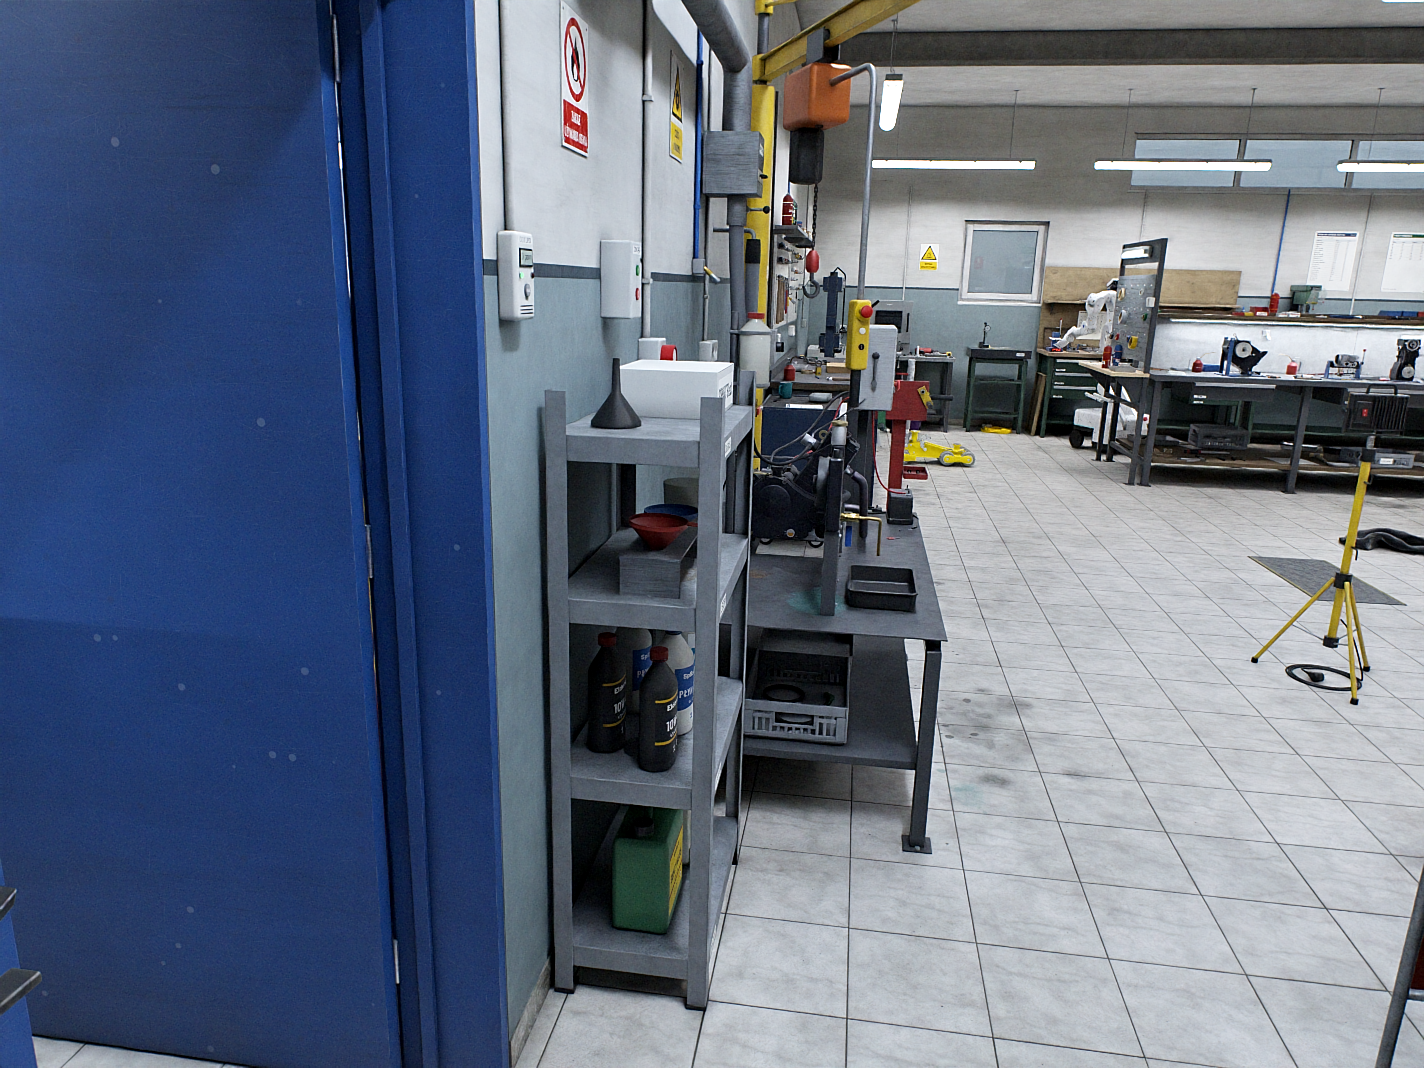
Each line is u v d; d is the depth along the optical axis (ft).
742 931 7.531
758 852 8.587
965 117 33.582
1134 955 7.374
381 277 4.834
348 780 5.470
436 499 5.127
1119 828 9.126
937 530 20.277
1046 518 21.615
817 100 10.384
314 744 5.443
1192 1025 6.681
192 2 4.530
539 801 6.387
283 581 5.216
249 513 5.145
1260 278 33.428
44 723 5.678
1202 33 23.118
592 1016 6.620
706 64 10.951
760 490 10.396
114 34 4.620
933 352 33.985
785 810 9.286
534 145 5.513
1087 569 17.692
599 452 5.829
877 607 8.866
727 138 10.684
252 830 5.651
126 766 5.669
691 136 10.311
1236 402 32.385
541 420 5.940
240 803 5.616
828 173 34.701
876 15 9.224
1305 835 9.089
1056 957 7.330
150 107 4.682
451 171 4.692
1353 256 32.823
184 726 5.540
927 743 8.442
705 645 6.022
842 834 8.904
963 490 24.416
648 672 6.412
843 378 20.640
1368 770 10.382
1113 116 32.887
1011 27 23.397
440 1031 6.000
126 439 5.142
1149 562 18.265
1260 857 8.712
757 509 10.453
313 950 5.804
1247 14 21.817
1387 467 24.951
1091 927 7.688
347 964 5.793
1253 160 29.837
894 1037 6.504
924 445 27.846
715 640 6.004
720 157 10.744
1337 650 13.923
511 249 5.024
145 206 4.809
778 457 11.193
